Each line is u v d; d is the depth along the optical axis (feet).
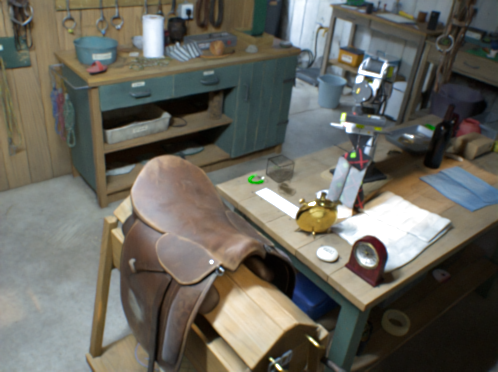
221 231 4.170
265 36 11.163
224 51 10.272
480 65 11.791
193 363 4.395
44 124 9.763
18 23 8.372
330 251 5.010
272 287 4.354
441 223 5.607
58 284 7.854
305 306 6.482
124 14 9.722
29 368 6.499
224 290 4.125
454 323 7.968
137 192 4.542
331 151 7.160
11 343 6.808
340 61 16.268
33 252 8.442
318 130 13.988
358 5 15.292
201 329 4.176
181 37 10.230
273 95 11.235
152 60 9.312
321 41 17.921
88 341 6.963
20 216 9.264
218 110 10.684
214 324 3.997
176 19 10.278
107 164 10.316
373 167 6.659
